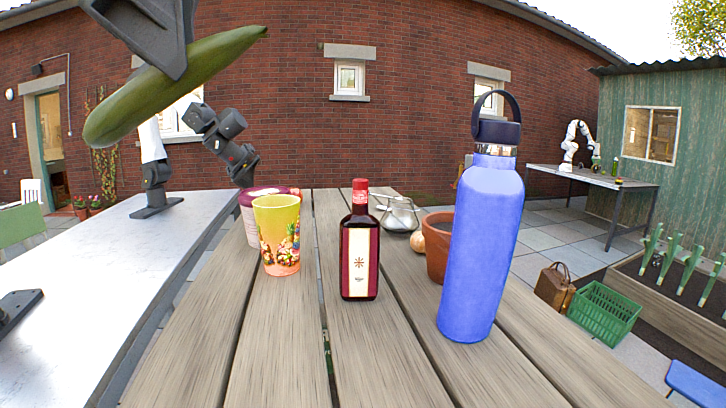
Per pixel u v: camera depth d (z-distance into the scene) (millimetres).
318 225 644
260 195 490
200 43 135
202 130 566
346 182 3431
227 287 361
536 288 1561
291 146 3169
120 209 614
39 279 230
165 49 122
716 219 1390
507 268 240
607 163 2985
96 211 2469
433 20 3101
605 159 3017
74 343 159
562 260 2006
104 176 2621
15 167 2116
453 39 3224
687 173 1743
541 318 286
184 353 221
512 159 222
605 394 149
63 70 2086
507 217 220
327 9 2811
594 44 3390
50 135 3553
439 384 210
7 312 143
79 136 2406
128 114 134
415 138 3476
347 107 3192
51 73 2026
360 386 212
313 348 260
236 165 636
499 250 228
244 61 2778
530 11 2989
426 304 343
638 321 1045
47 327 160
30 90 1955
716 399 396
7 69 1720
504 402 177
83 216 2457
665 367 669
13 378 92
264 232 383
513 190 215
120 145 2625
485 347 253
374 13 2936
